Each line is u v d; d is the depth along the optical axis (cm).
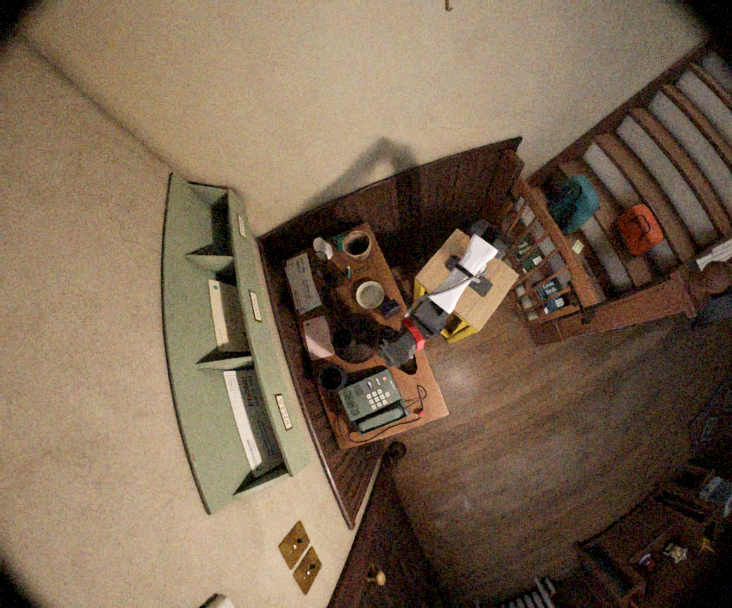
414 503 133.8
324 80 47.4
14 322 12.0
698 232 54.9
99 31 14.1
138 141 39.4
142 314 33.5
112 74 23.2
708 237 49.3
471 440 137.5
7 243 11.7
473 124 73.7
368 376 89.1
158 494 22.1
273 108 50.2
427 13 34.1
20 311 13.0
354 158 76.8
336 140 67.3
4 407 8.3
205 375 42.3
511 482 122.9
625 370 118.4
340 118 60.1
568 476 112.4
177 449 29.4
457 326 157.8
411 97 58.6
